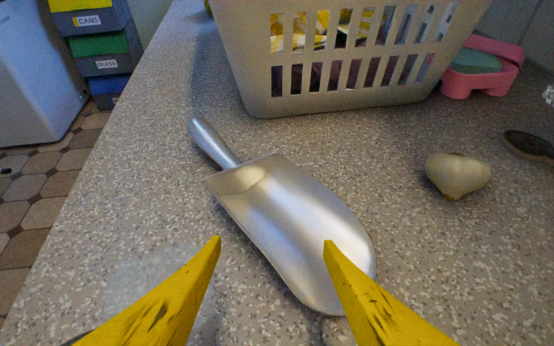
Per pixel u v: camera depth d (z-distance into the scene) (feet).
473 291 0.621
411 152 0.962
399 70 1.027
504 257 0.676
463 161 0.736
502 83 1.165
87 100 7.185
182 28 1.959
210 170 0.927
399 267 0.669
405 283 0.641
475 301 0.605
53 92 5.694
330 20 0.841
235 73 0.977
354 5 0.815
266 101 1.047
